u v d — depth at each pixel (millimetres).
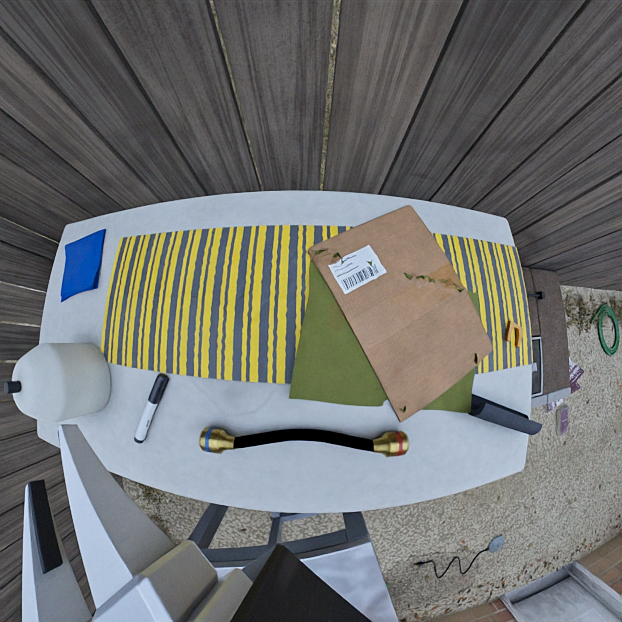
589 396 883
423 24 124
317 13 128
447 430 264
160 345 292
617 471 717
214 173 406
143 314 303
